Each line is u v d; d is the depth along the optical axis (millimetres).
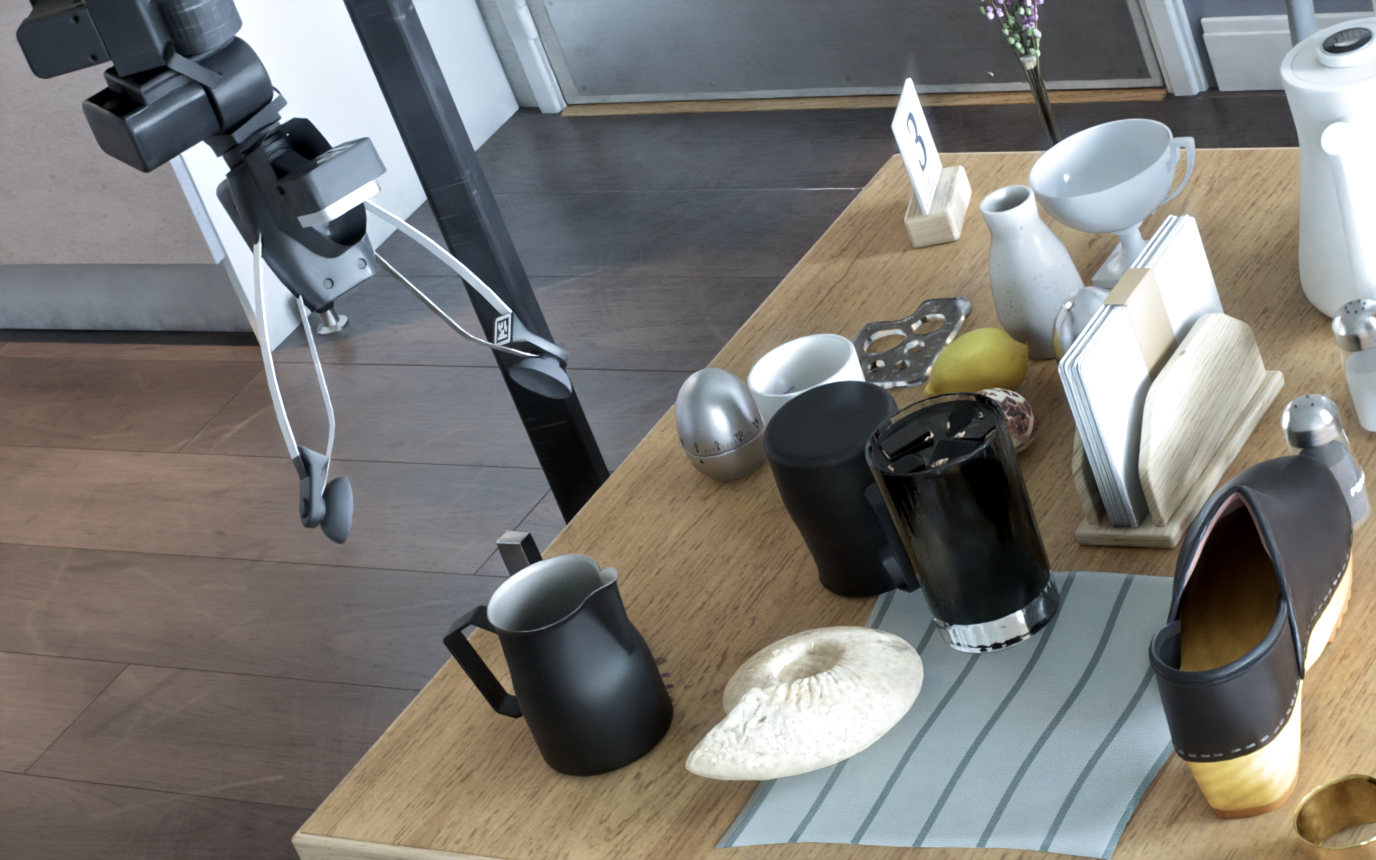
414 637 3971
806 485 2287
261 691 3983
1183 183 2501
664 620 2395
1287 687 2003
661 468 2560
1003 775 2133
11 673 4200
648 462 2573
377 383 4496
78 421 4687
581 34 4880
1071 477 2375
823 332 2644
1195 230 2333
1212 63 4376
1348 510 2168
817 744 2158
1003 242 2470
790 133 4690
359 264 2251
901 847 2110
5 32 4534
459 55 4935
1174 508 2279
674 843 2187
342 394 4503
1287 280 2489
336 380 4540
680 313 4384
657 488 2539
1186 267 2324
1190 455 2294
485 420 4325
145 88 2184
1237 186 2619
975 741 2170
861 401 2309
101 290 4838
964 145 4501
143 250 4646
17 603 4336
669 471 2553
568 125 4936
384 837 2294
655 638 2381
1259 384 2366
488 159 4931
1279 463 2176
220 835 3772
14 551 4449
